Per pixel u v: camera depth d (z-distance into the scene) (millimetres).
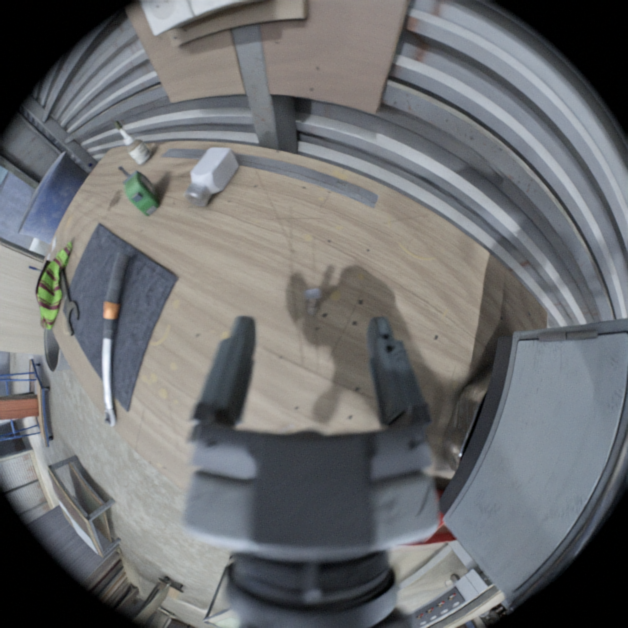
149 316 222
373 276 238
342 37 70
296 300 232
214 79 145
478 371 222
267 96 180
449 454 189
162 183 261
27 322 538
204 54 91
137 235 245
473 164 201
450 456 188
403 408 81
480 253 249
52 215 271
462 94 105
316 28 62
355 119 251
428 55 79
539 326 234
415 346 227
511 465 84
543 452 60
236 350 107
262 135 270
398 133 243
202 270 236
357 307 232
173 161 271
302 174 259
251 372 123
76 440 834
